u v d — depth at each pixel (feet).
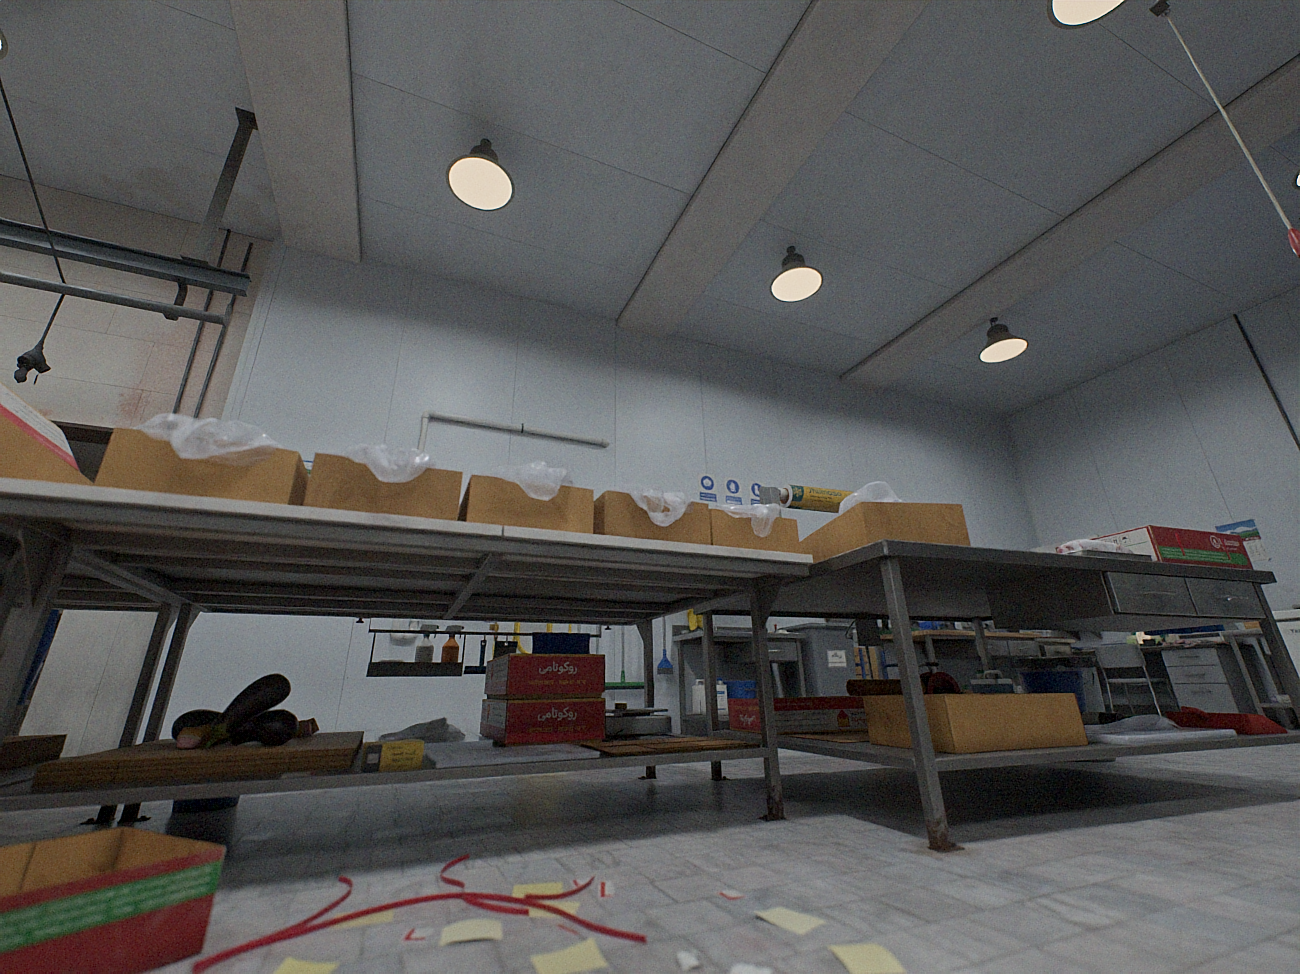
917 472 22.587
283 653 12.113
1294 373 17.773
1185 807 6.399
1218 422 19.321
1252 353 18.671
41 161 13.092
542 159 13.247
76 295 9.721
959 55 11.204
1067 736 6.010
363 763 4.940
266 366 14.008
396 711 12.577
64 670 10.888
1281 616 12.960
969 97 12.008
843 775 9.123
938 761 5.139
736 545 6.391
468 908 3.749
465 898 3.728
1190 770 9.047
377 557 5.433
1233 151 13.037
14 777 4.963
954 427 24.631
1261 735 6.864
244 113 12.061
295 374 14.221
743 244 15.881
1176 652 17.860
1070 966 2.850
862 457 21.594
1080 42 11.012
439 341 16.138
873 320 19.272
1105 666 19.377
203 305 14.217
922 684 9.988
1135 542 7.583
